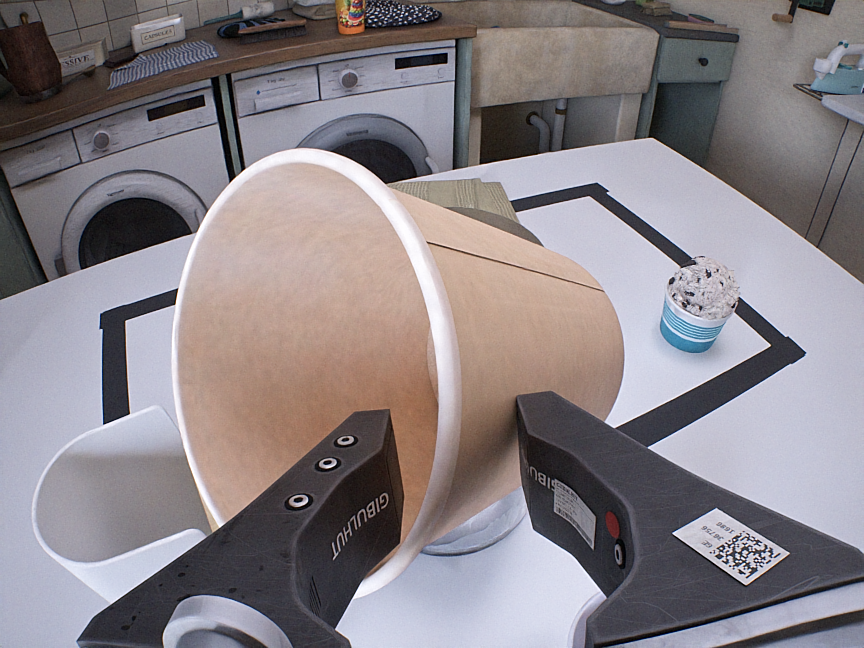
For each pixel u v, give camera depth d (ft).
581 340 0.562
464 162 5.162
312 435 0.672
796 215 5.838
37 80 3.312
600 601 1.034
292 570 0.253
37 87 3.347
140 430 0.996
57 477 0.881
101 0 4.276
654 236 2.648
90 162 3.745
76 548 0.896
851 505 1.472
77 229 3.888
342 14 3.853
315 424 0.683
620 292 2.309
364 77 4.346
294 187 0.508
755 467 1.624
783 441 1.695
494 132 7.442
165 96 3.724
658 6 5.752
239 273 0.591
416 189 2.835
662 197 2.964
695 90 6.569
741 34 5.649
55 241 3.980
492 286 0.432
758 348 2.049
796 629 0.172
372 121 4.544
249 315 0.626
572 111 6.838
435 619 1.305
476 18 6.054
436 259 0.381
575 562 1.422
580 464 0.325
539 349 0.470
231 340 0.616
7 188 3.644
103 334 2.096
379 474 0.371
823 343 2.067
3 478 1.518
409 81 4.531
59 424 1.723
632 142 3.549
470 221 0.518
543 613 1.312
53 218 3.851
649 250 2.554
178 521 1.203
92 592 1.266
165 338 2.084
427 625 1.292
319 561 0.302
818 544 0.207
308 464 0.359
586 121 6.637
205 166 4.265
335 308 0.717
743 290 2.336
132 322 2.156
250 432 0.615
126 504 1.077
